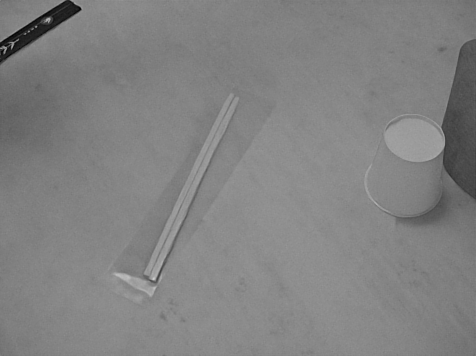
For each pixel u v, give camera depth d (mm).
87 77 878
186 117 840
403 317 702
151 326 704
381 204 766
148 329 703
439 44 893
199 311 712
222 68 879
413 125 736
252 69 877
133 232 761
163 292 723
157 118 841
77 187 793
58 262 744
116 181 796
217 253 745
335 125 829
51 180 799
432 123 735
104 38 912
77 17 935
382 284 721
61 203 783
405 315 703
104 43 908
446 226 754
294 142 817
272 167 800
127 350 691
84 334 701
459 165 765
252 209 772
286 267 735
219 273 733
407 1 935
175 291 724
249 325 702
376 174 753
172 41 906
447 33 903
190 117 840
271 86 862
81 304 718
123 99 858
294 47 895
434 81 860
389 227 756
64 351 692
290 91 857
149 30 917
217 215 769
